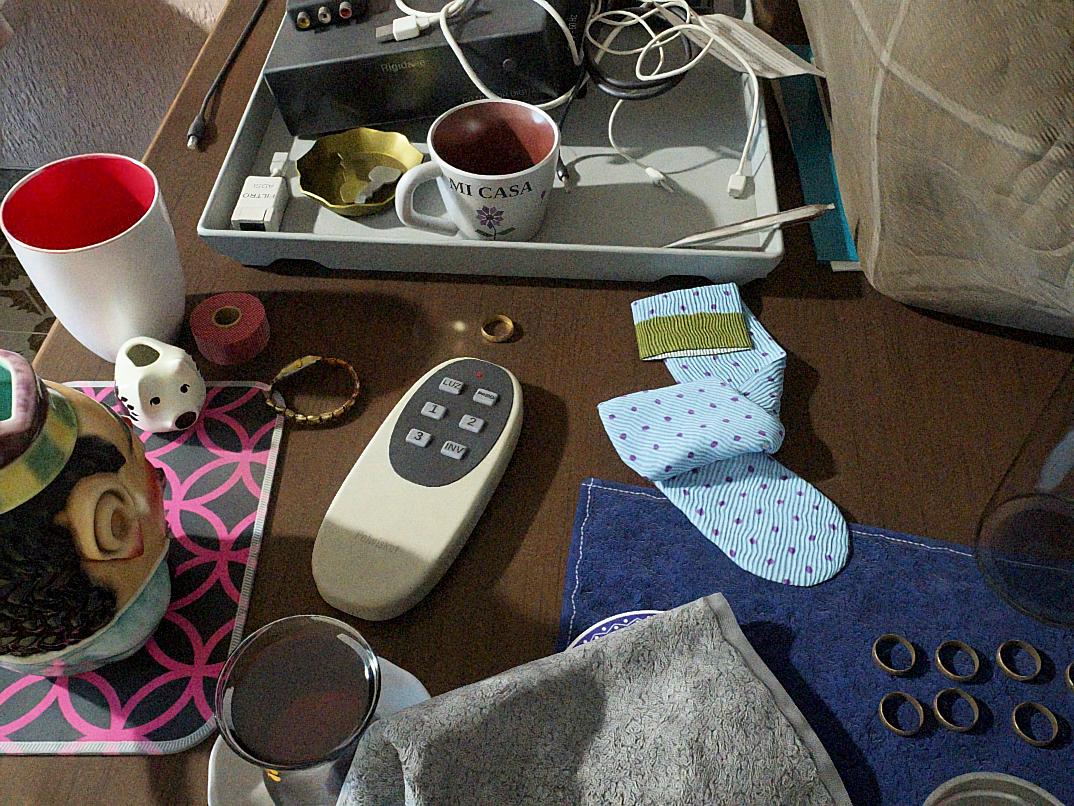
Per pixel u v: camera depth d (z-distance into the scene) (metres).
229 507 0.546
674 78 0.682
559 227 0.672
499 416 0.562
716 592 0.512
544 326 0.634
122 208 0.601
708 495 0.546
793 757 0.438
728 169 0.711
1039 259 0.502
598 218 0.678
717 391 0.573
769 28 0.851
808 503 0.543
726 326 0.626
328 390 0.601
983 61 0.472
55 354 0.619
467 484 0.534
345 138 0.708
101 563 0.422
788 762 0.436
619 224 0.674
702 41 0.697
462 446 0.547
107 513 0.411
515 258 0.643
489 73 0.680
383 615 0.499
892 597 0.510
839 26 0.590
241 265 0.669
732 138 0.733
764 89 0.795
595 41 0.706
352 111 0.710
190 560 0.525
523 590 0.518
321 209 0.684
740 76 0.782
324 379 0.607
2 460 0.376
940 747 0.462
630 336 0.629
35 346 1.880
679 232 0.669
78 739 0.466
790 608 0.507
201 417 0.585
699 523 0.534
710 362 0.611
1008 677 0.484
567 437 0.579
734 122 0.745
